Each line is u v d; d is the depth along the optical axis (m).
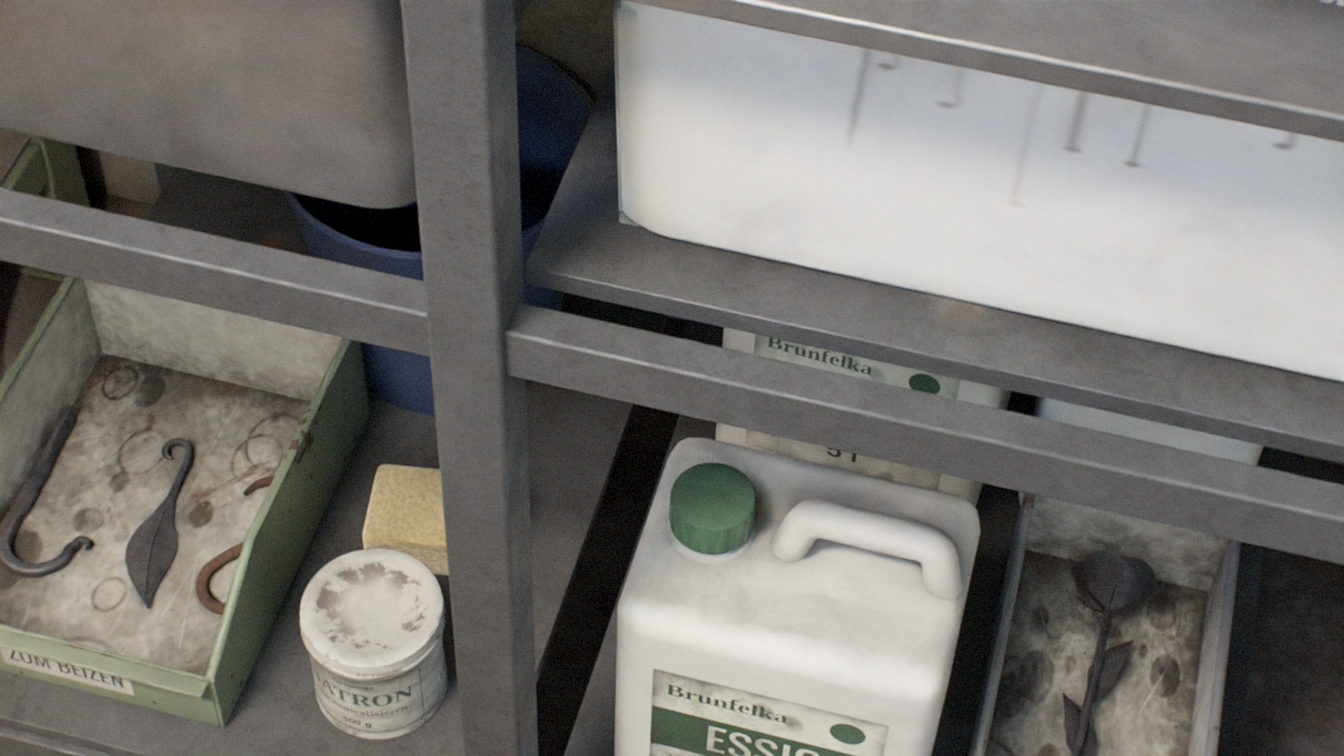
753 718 1.232
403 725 1.371
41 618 1.424
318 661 1.323
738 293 0.949
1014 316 0.944
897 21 0.746
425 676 1.349
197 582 1.437
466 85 0.832
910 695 1.176
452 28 0.812
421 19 0.813
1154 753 1.379
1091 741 1.371
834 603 1.201
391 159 0.959
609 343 0.944
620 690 1.259
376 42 0.906
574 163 0.999
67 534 1.469
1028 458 0.915
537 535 1.483
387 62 0.916
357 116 0.939
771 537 1.229
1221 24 0.749
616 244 0.966
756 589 1.205
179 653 1.409
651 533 1.233
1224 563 1.413
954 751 1.381
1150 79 0.730
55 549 1.460
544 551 1.475
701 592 1.203
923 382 1.386
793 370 0.937
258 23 0.912
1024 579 1.465
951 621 1.202
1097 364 0.927
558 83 1.499
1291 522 0.901
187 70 0.946
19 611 1.427
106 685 1.377
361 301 0.958
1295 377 0.926
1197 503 0.908
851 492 1.251
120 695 1.383
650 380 0.944
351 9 0.892
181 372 1.564
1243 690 1.417
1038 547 1.476
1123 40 0.742
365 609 1.335
